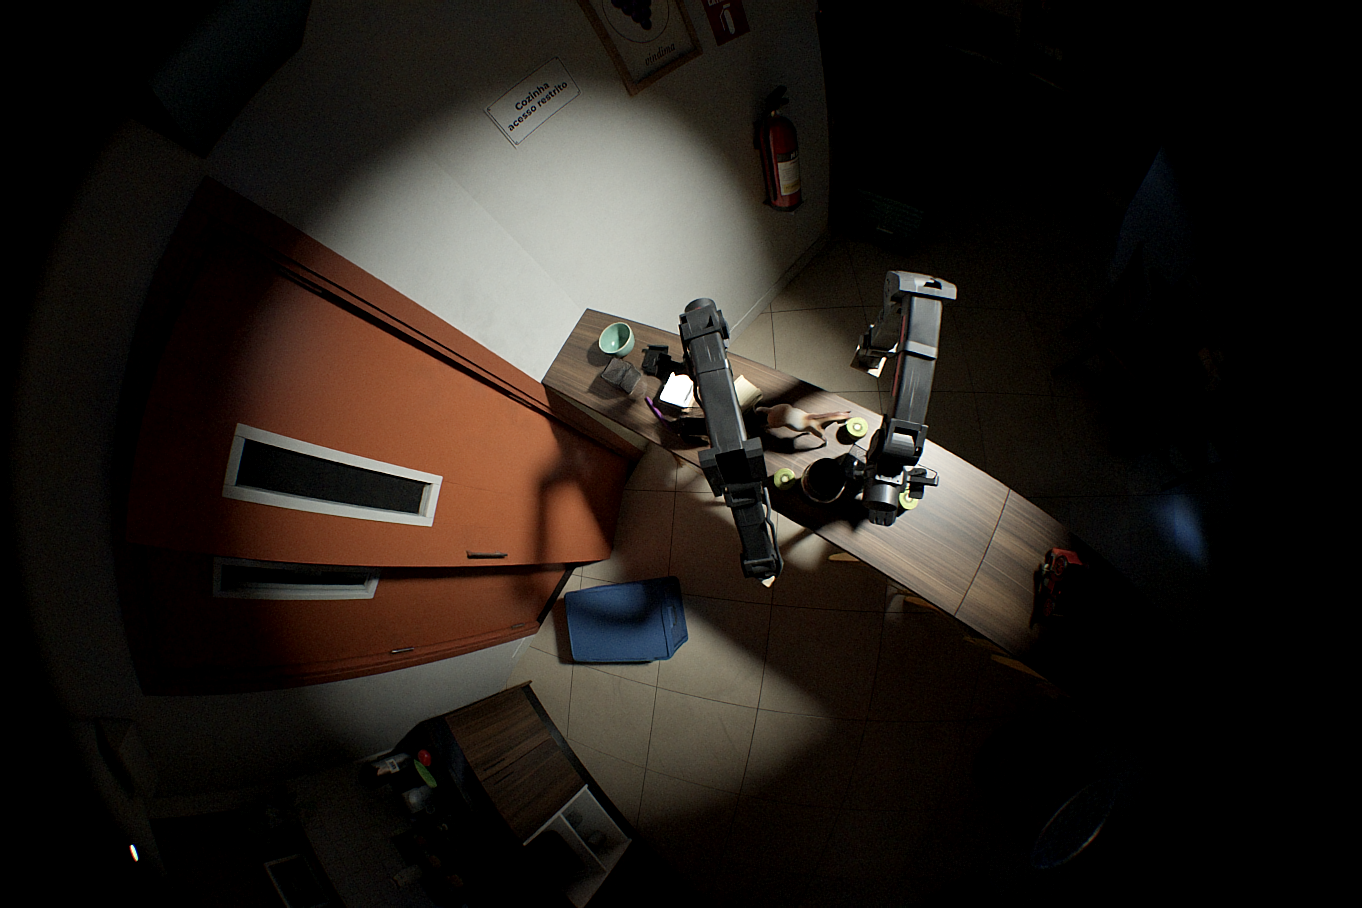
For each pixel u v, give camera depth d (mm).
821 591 1493
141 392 254
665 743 1624
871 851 909
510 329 989
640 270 1196
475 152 588
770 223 1408
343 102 316
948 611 523
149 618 326
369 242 554
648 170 887
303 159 337
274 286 450
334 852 670
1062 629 353
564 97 581
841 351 1683
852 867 911
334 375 627
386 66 311
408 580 1157
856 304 1682
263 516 503
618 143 765
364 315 664
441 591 1333
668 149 857
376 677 1147
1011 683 881
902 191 1330
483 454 1096
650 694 1740
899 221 1359
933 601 546
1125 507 660
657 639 1500
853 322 1675
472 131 543
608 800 1635
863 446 691
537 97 550
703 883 1222
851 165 1348
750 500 485
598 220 939
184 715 385
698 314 484
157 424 276
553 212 836
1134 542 582
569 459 1550
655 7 430
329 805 868
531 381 1147
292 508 563
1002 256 1219
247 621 634
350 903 482
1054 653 350
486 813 1088
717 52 614
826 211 1588
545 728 1828
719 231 1270
